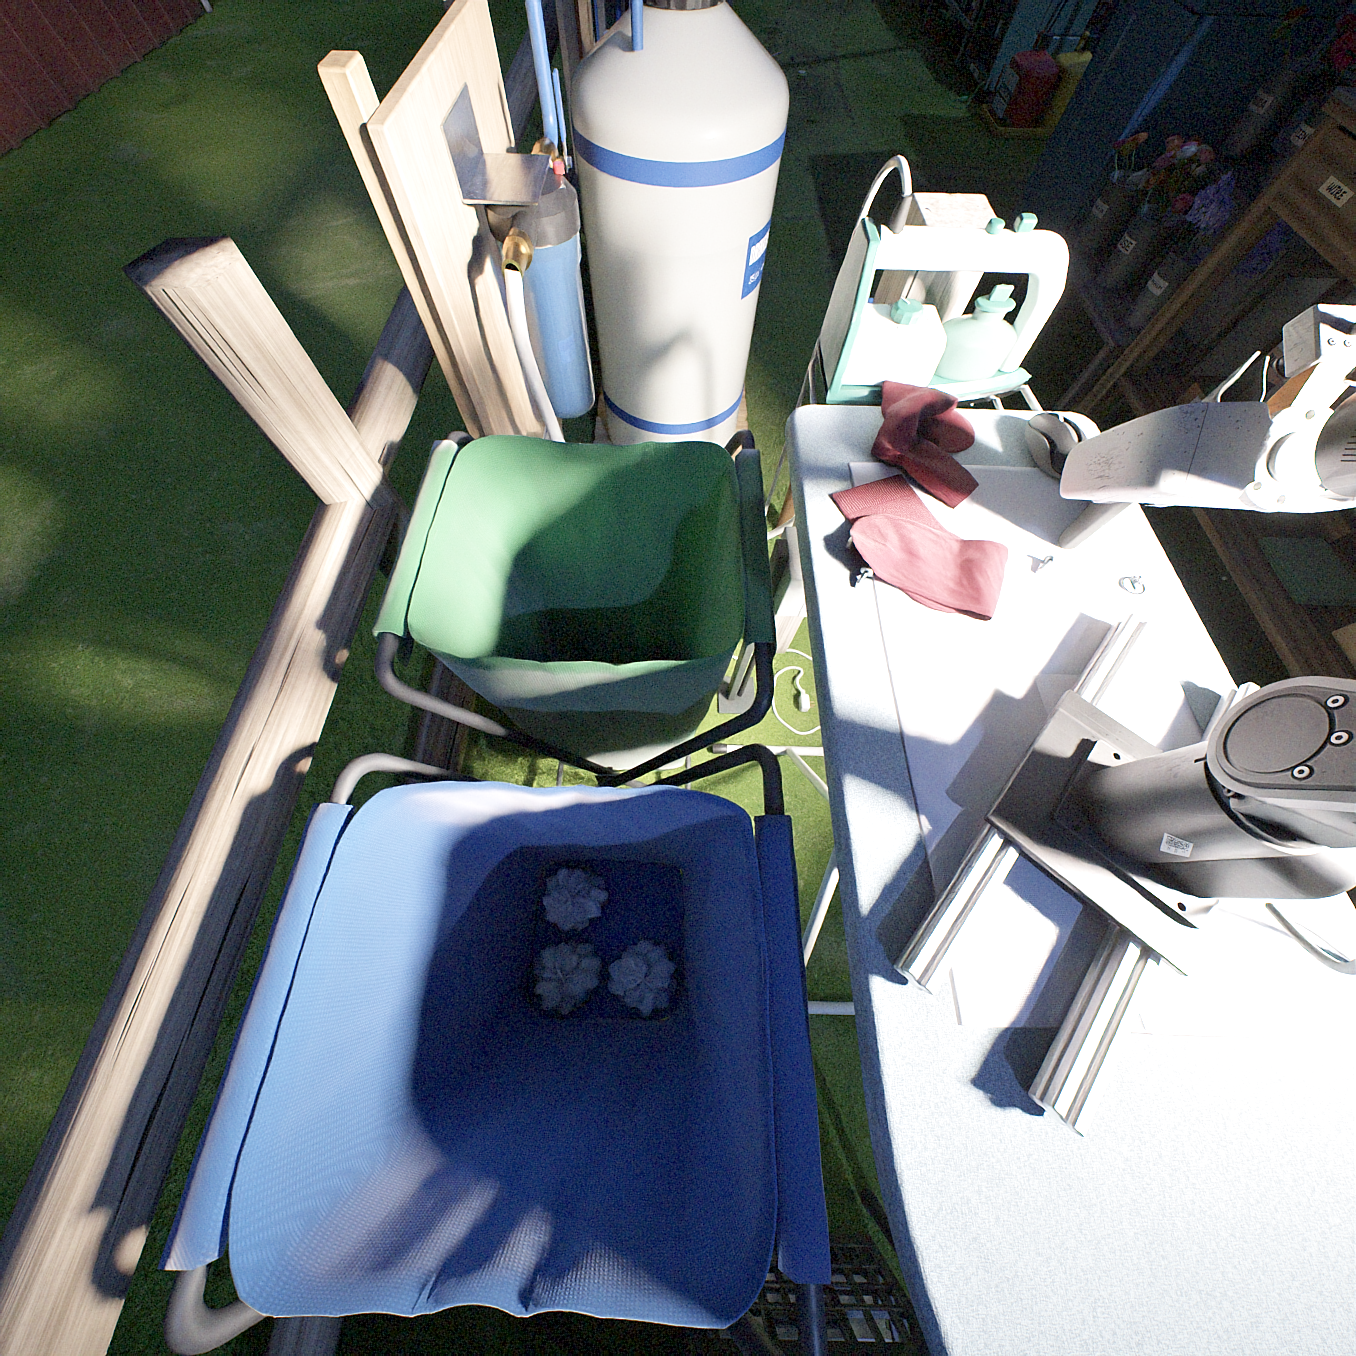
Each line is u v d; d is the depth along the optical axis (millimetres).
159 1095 377
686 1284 315
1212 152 1467
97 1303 333
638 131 857
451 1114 509
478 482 645
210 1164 311
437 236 527
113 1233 344
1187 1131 270
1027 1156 264
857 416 526
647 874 955
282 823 481
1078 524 428
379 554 629
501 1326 826
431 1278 317
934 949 286
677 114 838
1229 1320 239
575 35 1220
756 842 412
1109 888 297
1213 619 1454
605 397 1451
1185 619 418
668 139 857
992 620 412
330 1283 309
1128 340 1584
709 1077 537
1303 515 1269
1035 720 373
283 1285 303
